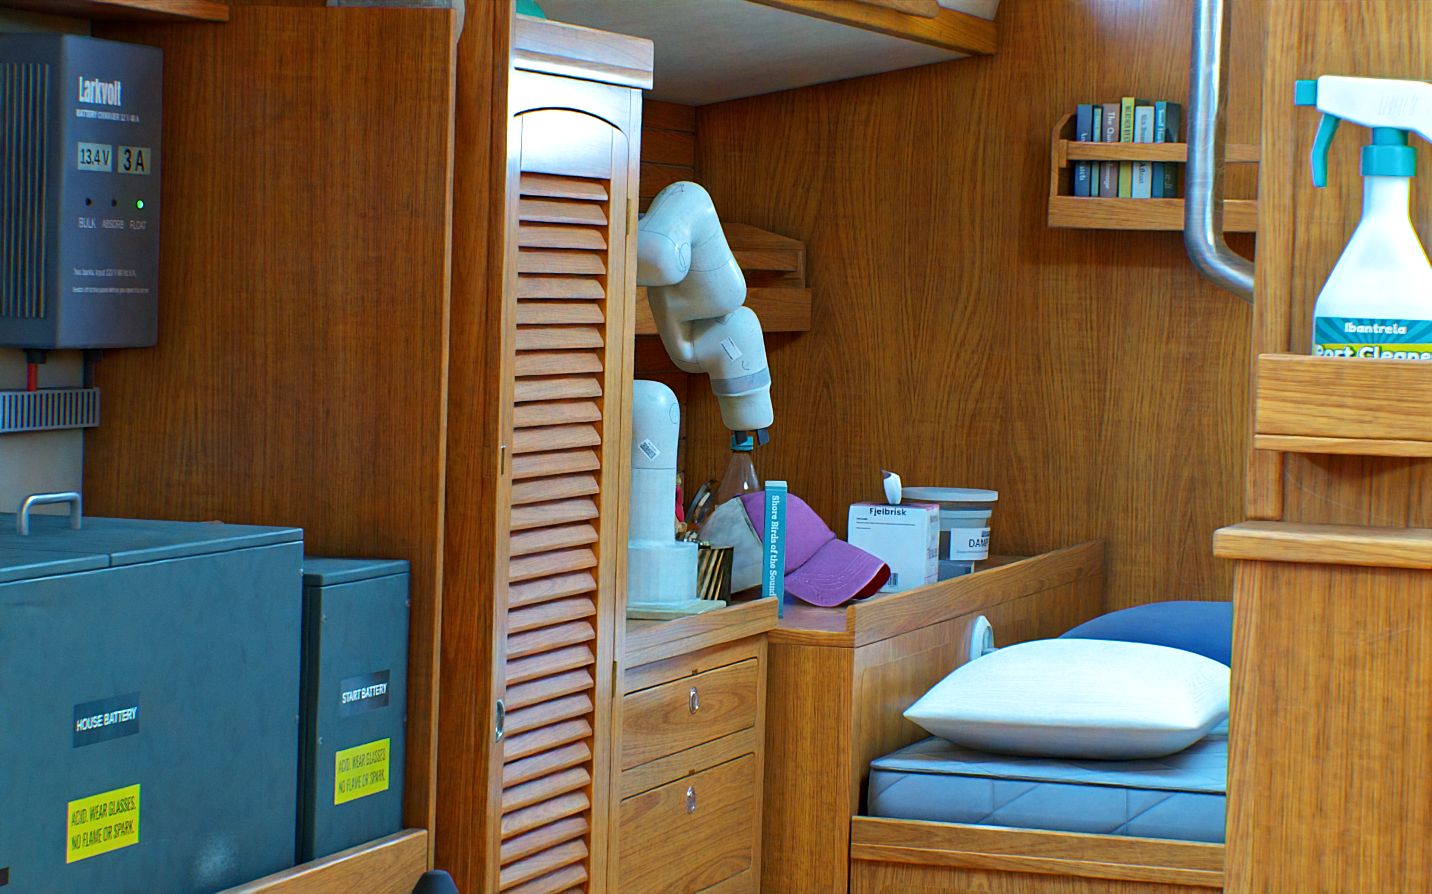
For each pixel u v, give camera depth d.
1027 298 6.436
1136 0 6.365
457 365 3.936
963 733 5.029
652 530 4.931
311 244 3.924
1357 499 2.526
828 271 6.537
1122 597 6.406
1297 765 2.445
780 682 5.039
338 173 3.912
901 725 5.242
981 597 5.635
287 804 3.661
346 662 3.752
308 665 3.696
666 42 5.615
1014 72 6.429
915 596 5.284
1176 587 6.378
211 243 3.957
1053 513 6.436
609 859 4.432
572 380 4.279
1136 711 4.960
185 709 3.444
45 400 3.866
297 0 3.983
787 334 6.562
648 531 4.929
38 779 3.190
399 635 3.875
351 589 3.756
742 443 5.209
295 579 3.655
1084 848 4.924
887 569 5.451
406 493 3.903
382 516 3.911
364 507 3.917
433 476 3.893
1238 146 6.182
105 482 4.002
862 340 6.523
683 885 4.745
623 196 4.379
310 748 3.697
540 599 4.192
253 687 3.577
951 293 6.474
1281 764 2.448
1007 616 5.792
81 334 3.785
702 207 4.990
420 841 3.888
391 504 3.908
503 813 4.116
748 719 4.968
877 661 5.115
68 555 3.263
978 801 4.981
